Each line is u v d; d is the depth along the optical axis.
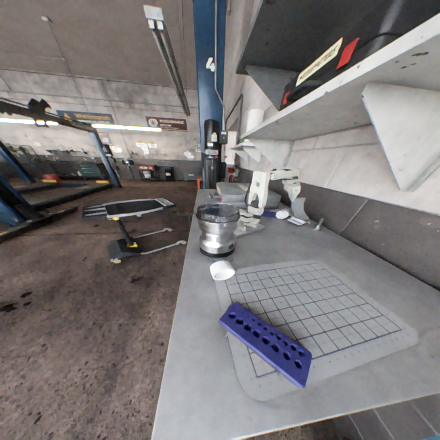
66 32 3.097
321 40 0.472
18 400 0.671
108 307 1.096
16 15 2.755
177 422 0.141
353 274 0.340
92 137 4.111
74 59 3.975
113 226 2.344
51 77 4.719
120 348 0.867
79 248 1.766
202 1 1.112
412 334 0.221
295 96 0.393
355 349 0.200
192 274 0.321
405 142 0.285
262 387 0.163
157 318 1.036
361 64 0.201
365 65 0.196
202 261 0.363
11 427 0.605
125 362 0.809
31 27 3.008
